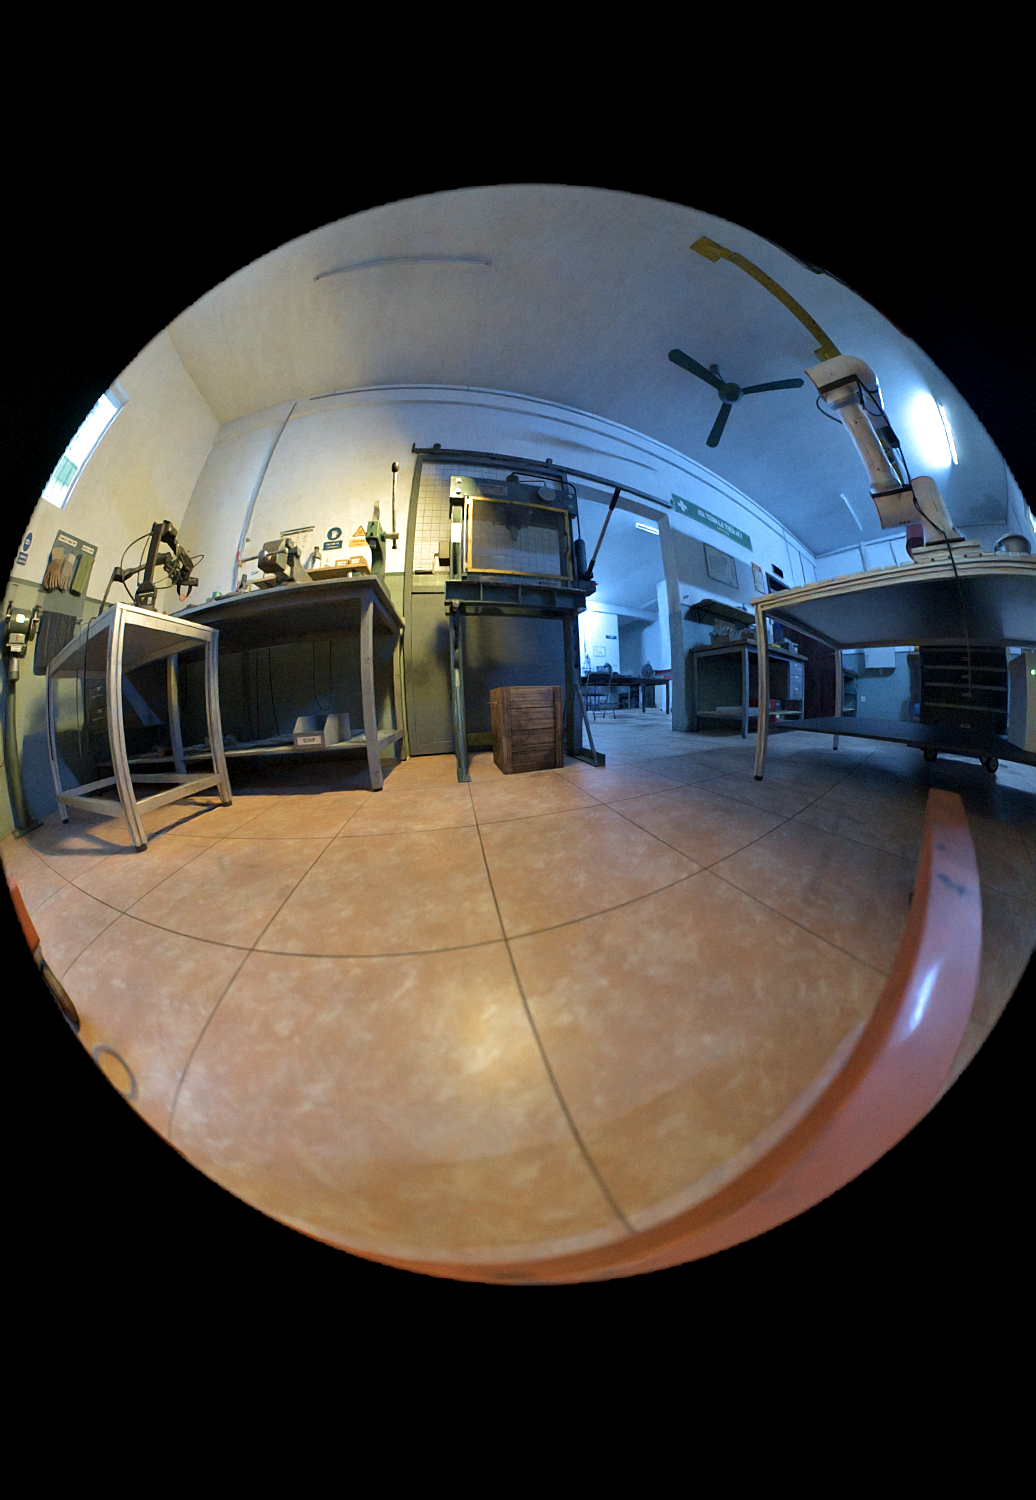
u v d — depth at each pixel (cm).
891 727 58.8
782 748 140.2
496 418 153.9
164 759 62.8
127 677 53.1
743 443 164.1
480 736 145.2
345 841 57.9
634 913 35.7
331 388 95.7
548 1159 6.0
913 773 56.9
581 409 168.9
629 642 1021.5
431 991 23.2
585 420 172.4
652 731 256.3
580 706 149.9
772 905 29.9
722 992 19.4
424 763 149.3
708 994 19.7
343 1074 10.8
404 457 140.6
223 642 95.8
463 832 66.1
